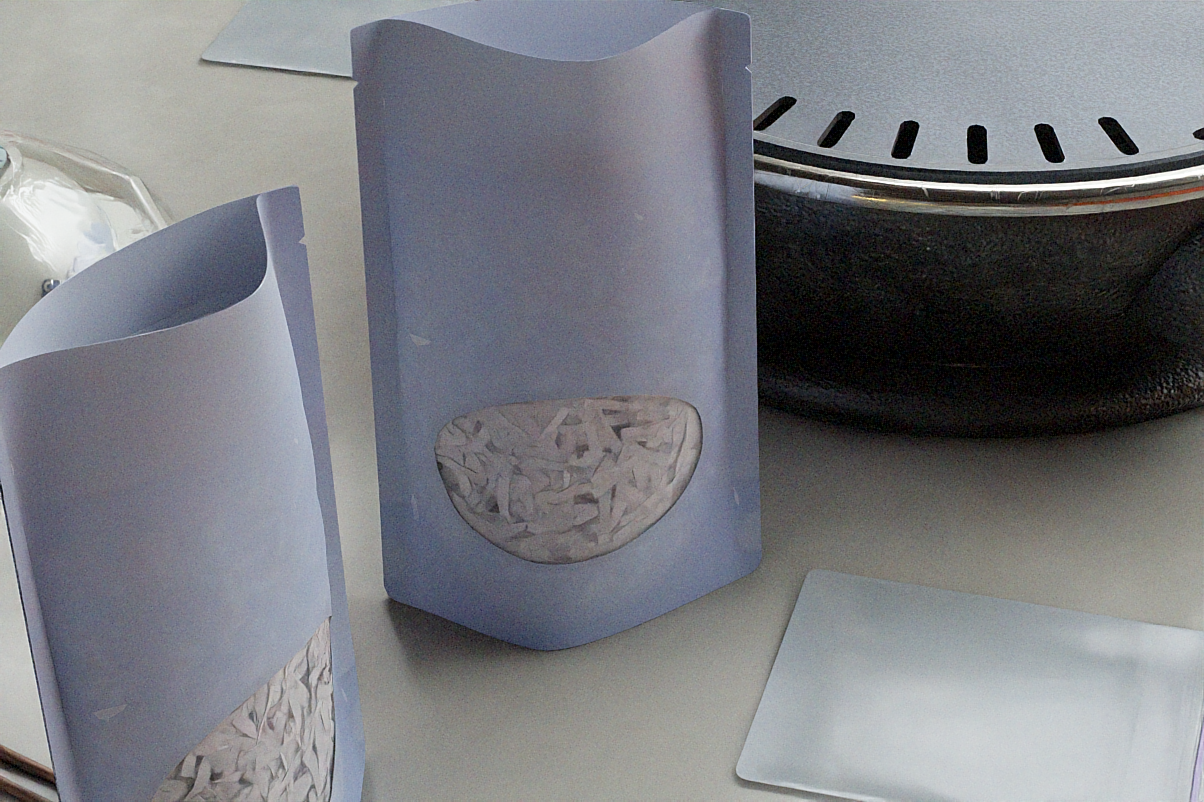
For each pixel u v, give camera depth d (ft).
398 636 2.681
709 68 2.410
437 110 2.389
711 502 2.680
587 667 2.634
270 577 2.150
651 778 2.500
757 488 2.692
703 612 2.700
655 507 2.628
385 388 2.587
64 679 2.078
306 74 3.685
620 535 2.618
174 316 2.148
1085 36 2.962
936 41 2.961
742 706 2.580
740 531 2.716
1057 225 2.721
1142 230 2.741
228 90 3.652
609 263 2.433
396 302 2.534
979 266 2.759
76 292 2.062
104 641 2.064
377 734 2.561
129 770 2.137
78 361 1.955
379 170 2.456
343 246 3.305
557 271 2.432
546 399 2.514
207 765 2.176
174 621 2.081
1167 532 2.789
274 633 2.182
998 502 2.839
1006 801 2.463
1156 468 2.882
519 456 2.555
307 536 2.196
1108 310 2.836
